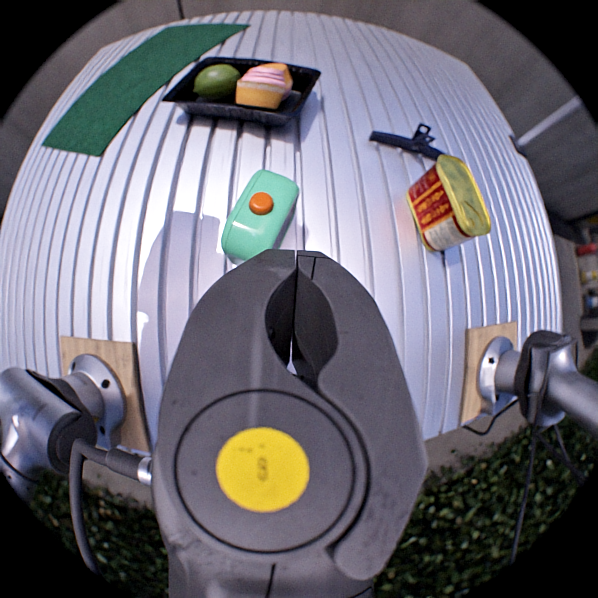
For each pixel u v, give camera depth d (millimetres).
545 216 340
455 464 1185
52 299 209
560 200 1314
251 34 296
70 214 228
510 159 340
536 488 577
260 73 181
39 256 209
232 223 167
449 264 276
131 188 239
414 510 950
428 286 269
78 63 290
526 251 309
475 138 329
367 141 282
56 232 217
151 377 222
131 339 224
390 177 279
